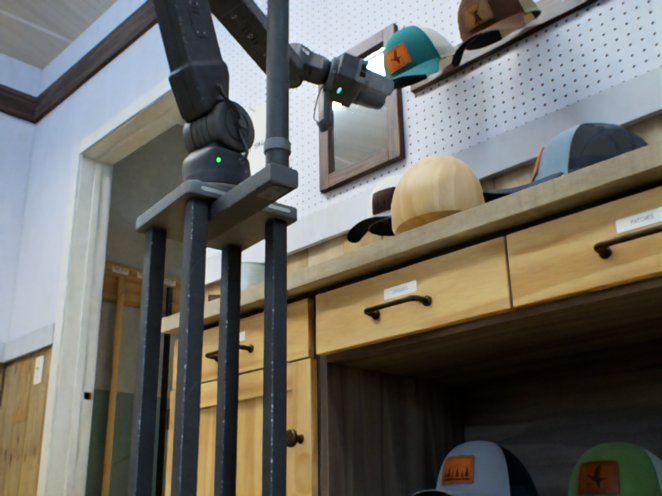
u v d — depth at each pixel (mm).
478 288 1157
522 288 1101
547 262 1081
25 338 3385
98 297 3311
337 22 2302
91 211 3383
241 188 1041
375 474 1401
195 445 989
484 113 1812
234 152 1195
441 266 1218
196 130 1224
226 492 1146
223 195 1081
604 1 1642
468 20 1619
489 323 1153
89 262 3310
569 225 1069
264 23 1363
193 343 1028
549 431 1480
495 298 1131
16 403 3347
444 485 1346
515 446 1526
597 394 1428
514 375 1535
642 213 995
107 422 3766
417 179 1328
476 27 1612
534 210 1100
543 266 1085
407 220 1328
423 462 1503
